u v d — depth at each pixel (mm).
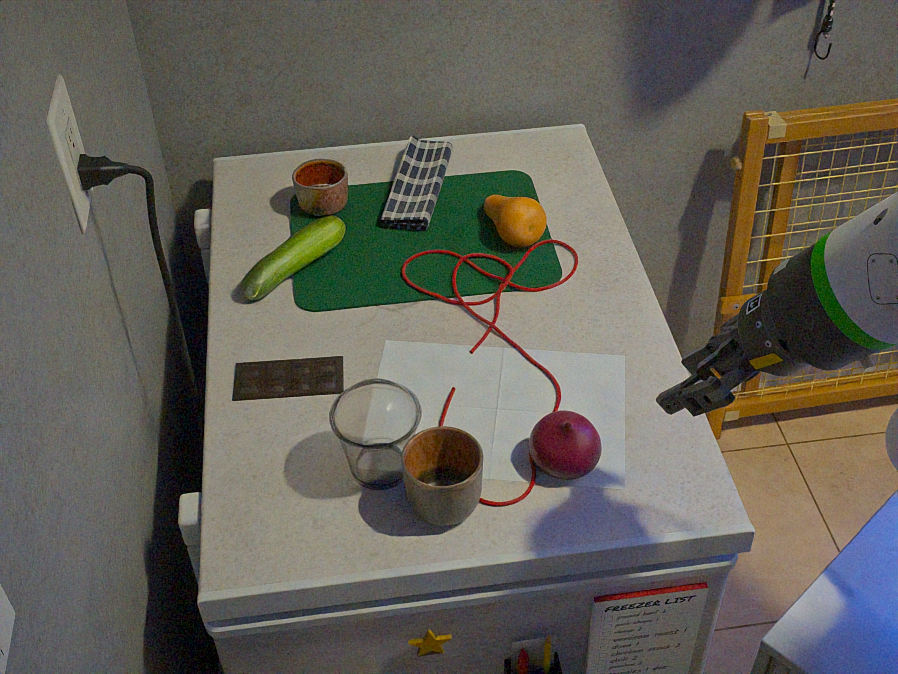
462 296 1437
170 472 1477
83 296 1101
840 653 1223
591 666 1286
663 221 1930
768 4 1671
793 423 2175
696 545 1159
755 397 2120
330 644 1195
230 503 1195
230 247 1523
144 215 1492
